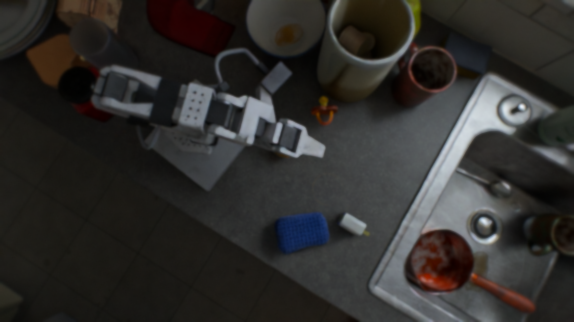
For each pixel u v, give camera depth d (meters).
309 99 0.611
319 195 0.590
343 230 0.583
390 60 0.436
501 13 0.540
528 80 0.616
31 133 1.528
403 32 0.467
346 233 0.583
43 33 0.625
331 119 0.583
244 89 0.613
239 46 0.623
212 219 0.585
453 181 0.759
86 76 0.514
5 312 1.336
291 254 0.578
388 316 0.566
